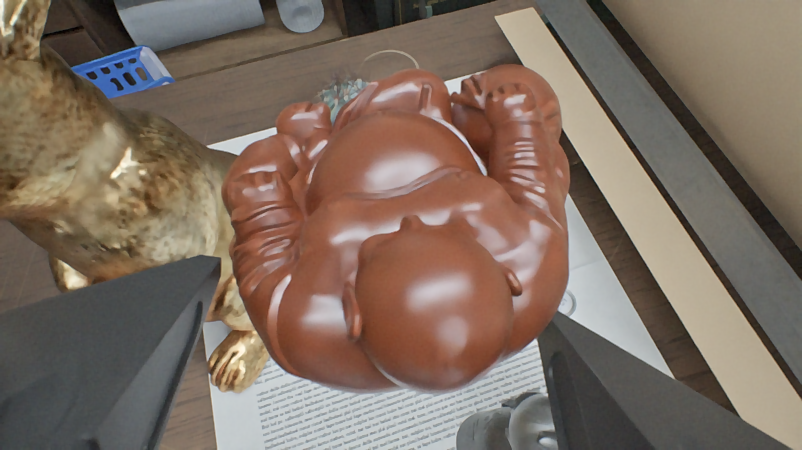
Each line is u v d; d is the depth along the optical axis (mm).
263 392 321
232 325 282
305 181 102
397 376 70
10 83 145
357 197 85
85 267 205
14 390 52
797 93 238
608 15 475
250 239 91
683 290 285
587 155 334
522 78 95
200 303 87
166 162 197
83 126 168
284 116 107
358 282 76
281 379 325
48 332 63
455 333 65
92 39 1357
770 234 366
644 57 458
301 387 322
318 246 81
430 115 105
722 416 81
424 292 66
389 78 106
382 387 83
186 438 310
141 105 447
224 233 240
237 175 97
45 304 69
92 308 70
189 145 220
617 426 76
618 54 342
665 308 341
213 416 316
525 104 89
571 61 458
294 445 305
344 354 80
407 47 473
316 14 1696
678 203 308
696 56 286
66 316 67
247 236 91
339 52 473
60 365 58
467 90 97
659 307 342
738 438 75
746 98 262
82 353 61
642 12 320
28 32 146
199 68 1586
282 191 92
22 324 63
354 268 81
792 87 240
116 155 183
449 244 70
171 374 78
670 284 287
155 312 73
